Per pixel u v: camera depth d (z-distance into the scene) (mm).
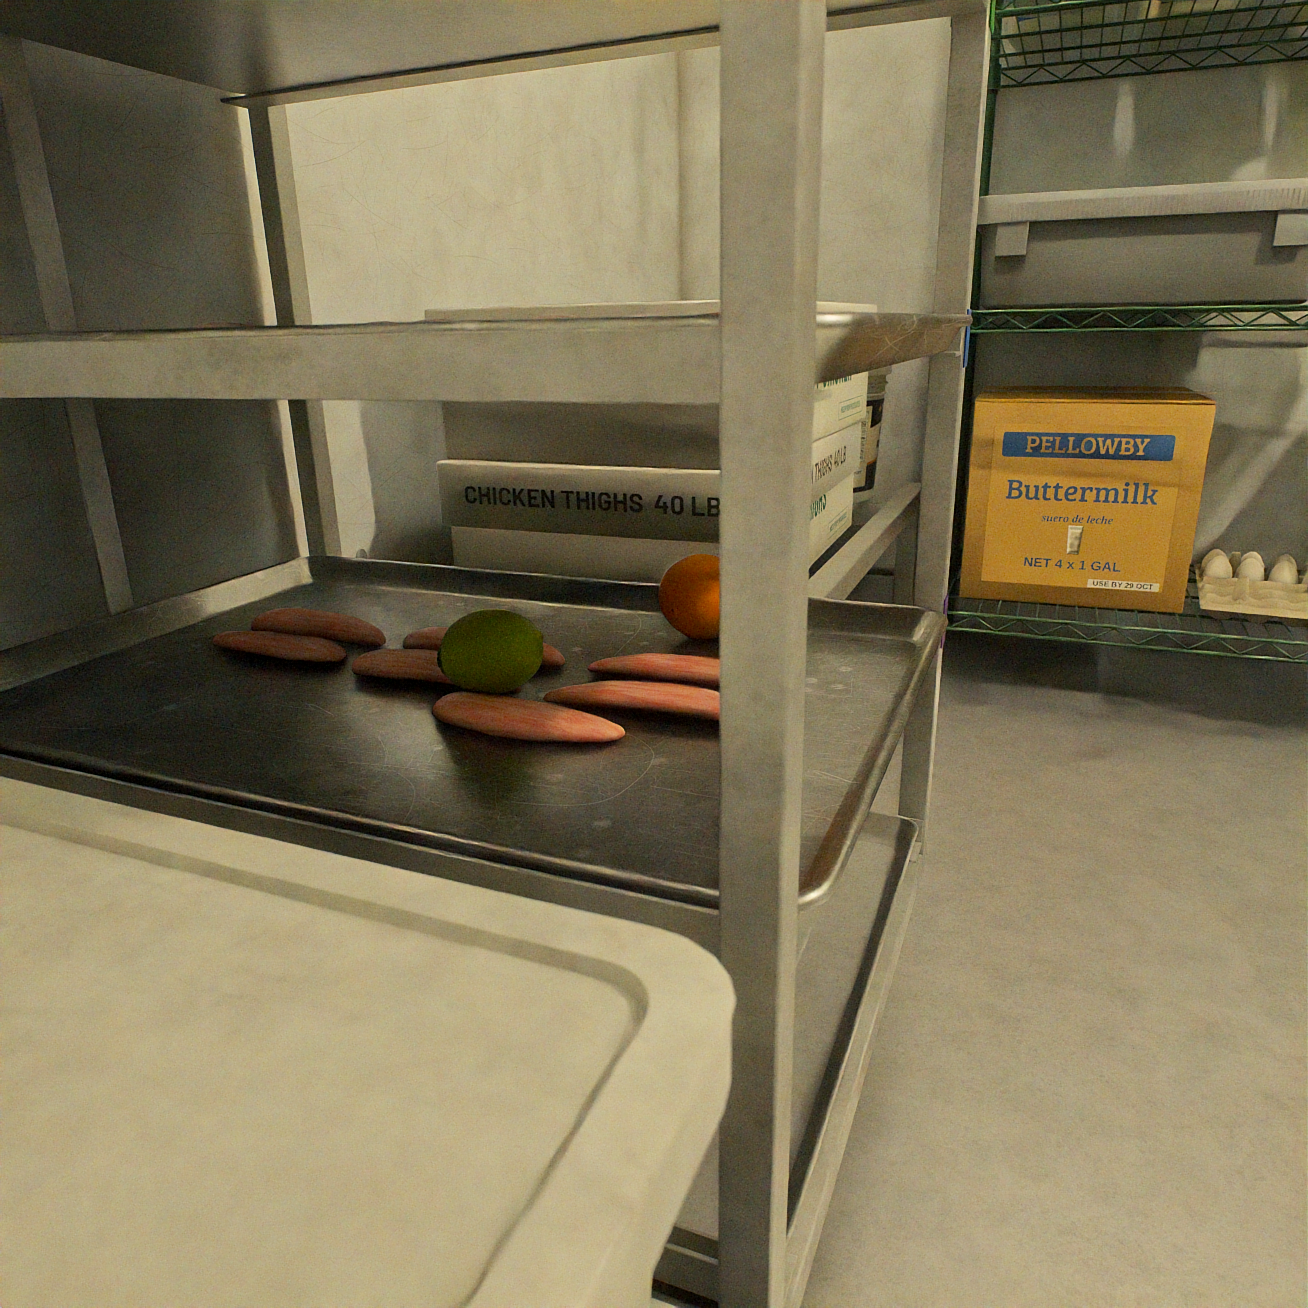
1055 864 1124
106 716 656
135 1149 209
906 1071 819
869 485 1724
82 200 789
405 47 717
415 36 691
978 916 1030
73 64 768
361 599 929
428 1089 224
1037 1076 810
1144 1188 703
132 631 814
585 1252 178
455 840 444
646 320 333
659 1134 204
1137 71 1597
